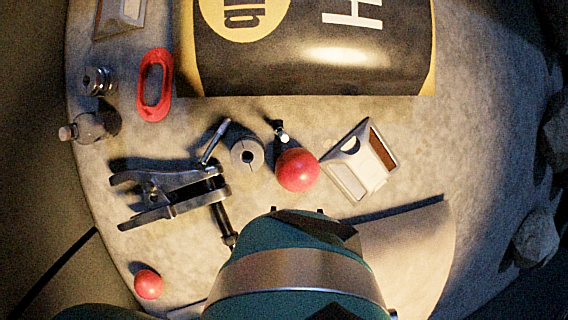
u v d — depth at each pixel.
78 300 0.177
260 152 0.230
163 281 0.319
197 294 0.336
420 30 0.186
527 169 0.399
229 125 0.266
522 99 0.329
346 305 0.050
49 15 0.133
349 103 0.279
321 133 0.285
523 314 0.441
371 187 0.295
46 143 0.176
